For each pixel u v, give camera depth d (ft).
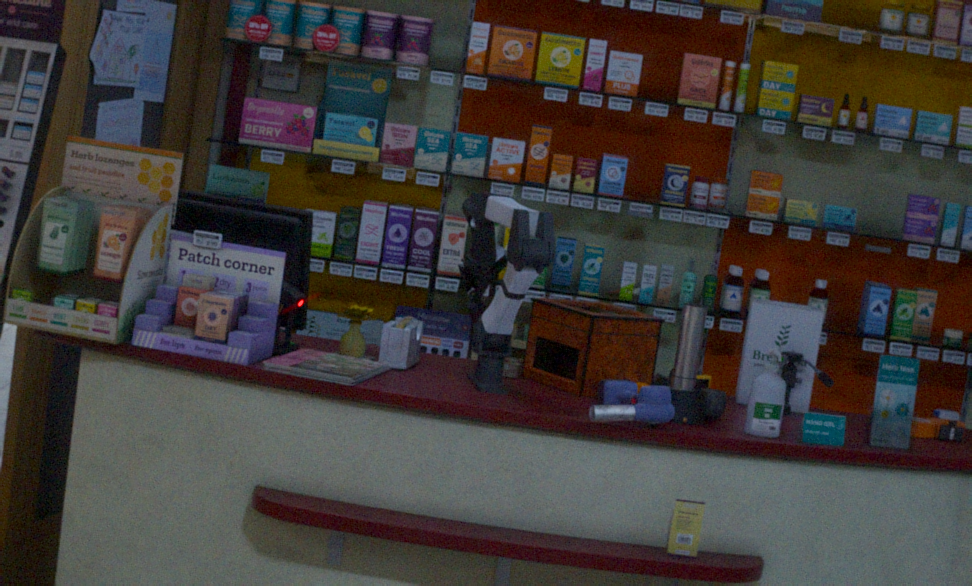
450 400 16.804
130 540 17.450
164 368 17.279
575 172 23.221
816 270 23.316
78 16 20.515
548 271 23.322
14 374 20.697
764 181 22.464
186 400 17.238
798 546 17.246
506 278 17.425
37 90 18.263
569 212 23.262
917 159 23.200
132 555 17.451
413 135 22.430
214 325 17.076
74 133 20.837
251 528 17.168
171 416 17.282
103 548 17.534
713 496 17.049
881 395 17.449
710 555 16.969
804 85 23.128
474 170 22.464
